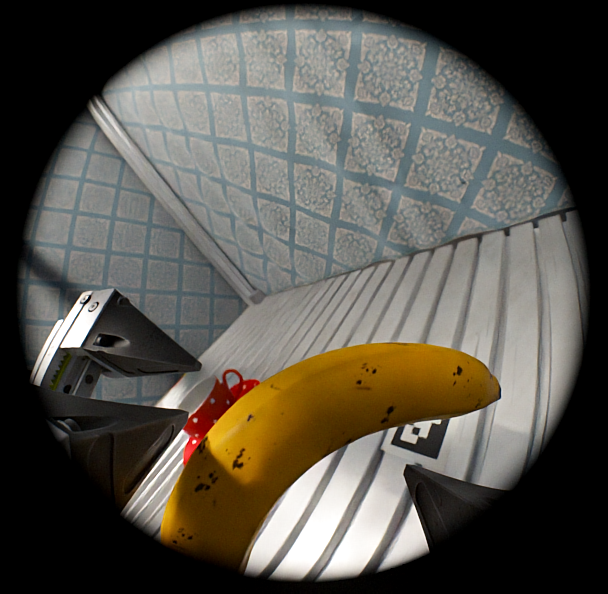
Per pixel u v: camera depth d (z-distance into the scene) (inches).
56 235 22.65
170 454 15.84
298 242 23.39
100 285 24.94
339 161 15.85
